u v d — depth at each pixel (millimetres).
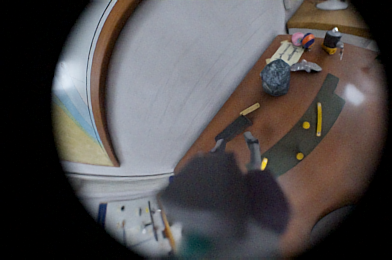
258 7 110
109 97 67
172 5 52
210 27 120
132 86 100
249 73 258
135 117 134
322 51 79
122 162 139
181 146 321
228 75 241
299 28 157
